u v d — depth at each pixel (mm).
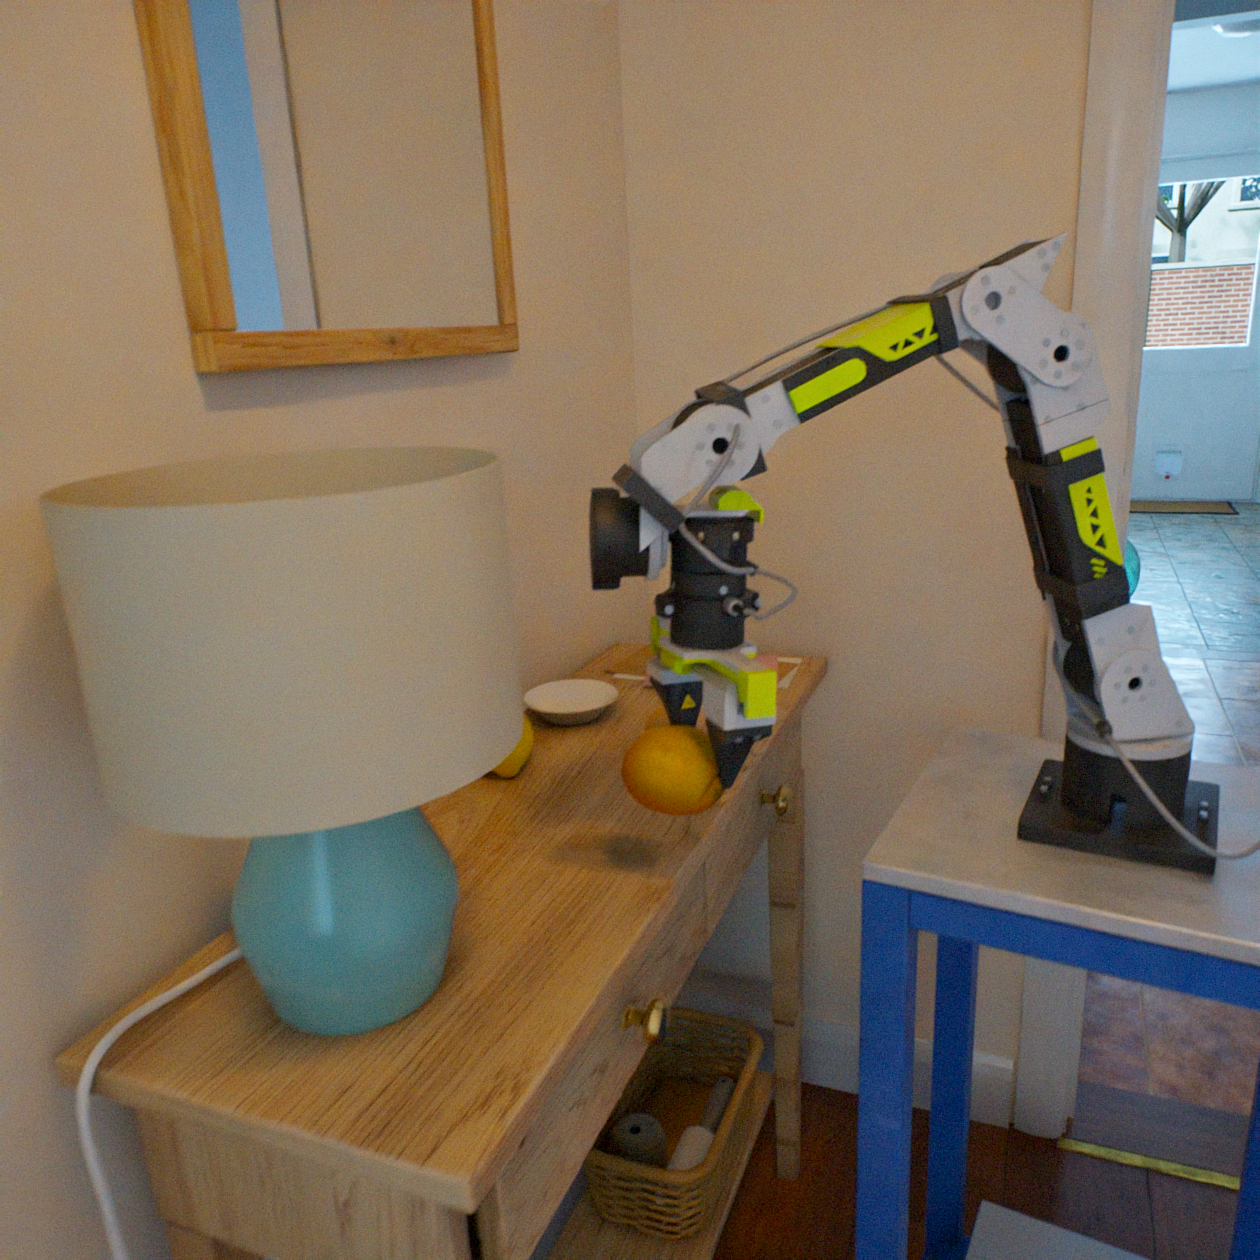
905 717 1466
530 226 1156
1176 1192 1449
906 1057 854
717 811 906
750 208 1345
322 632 497
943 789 927
